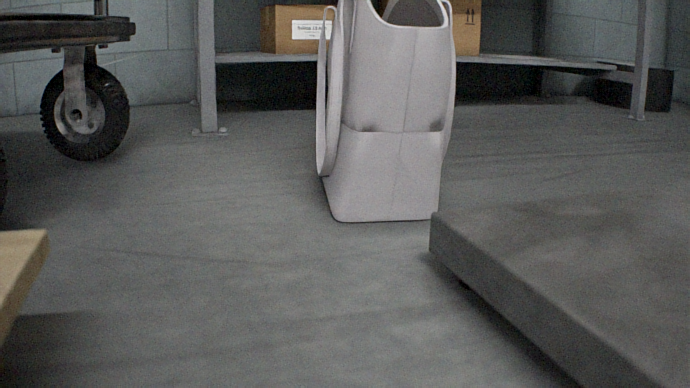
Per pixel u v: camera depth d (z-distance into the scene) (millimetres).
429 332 427
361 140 595
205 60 1190
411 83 551
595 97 2170
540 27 2184
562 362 330
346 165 630
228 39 1813
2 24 486
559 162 1031
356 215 667
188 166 947
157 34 1723
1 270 257
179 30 1745
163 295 474
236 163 974
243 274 526
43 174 879
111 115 922
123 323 420
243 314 449
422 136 598
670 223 486
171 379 352
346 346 406
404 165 623
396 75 542
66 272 506
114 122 928
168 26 1728
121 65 1710
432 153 617
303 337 417
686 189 610
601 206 540
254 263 553
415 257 576
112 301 456
